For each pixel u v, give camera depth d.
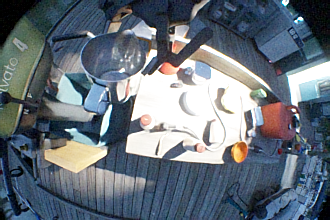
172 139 0.413
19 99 0.088
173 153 0.412
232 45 1.451
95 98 0.093
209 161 0.436
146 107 0.400
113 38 0.096
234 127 0.460
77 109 0.450
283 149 1.120
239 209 1.009
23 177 0.943
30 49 0.078
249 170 1.435
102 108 0.150
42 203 0.868
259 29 1.227
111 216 1.063
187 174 1.253
